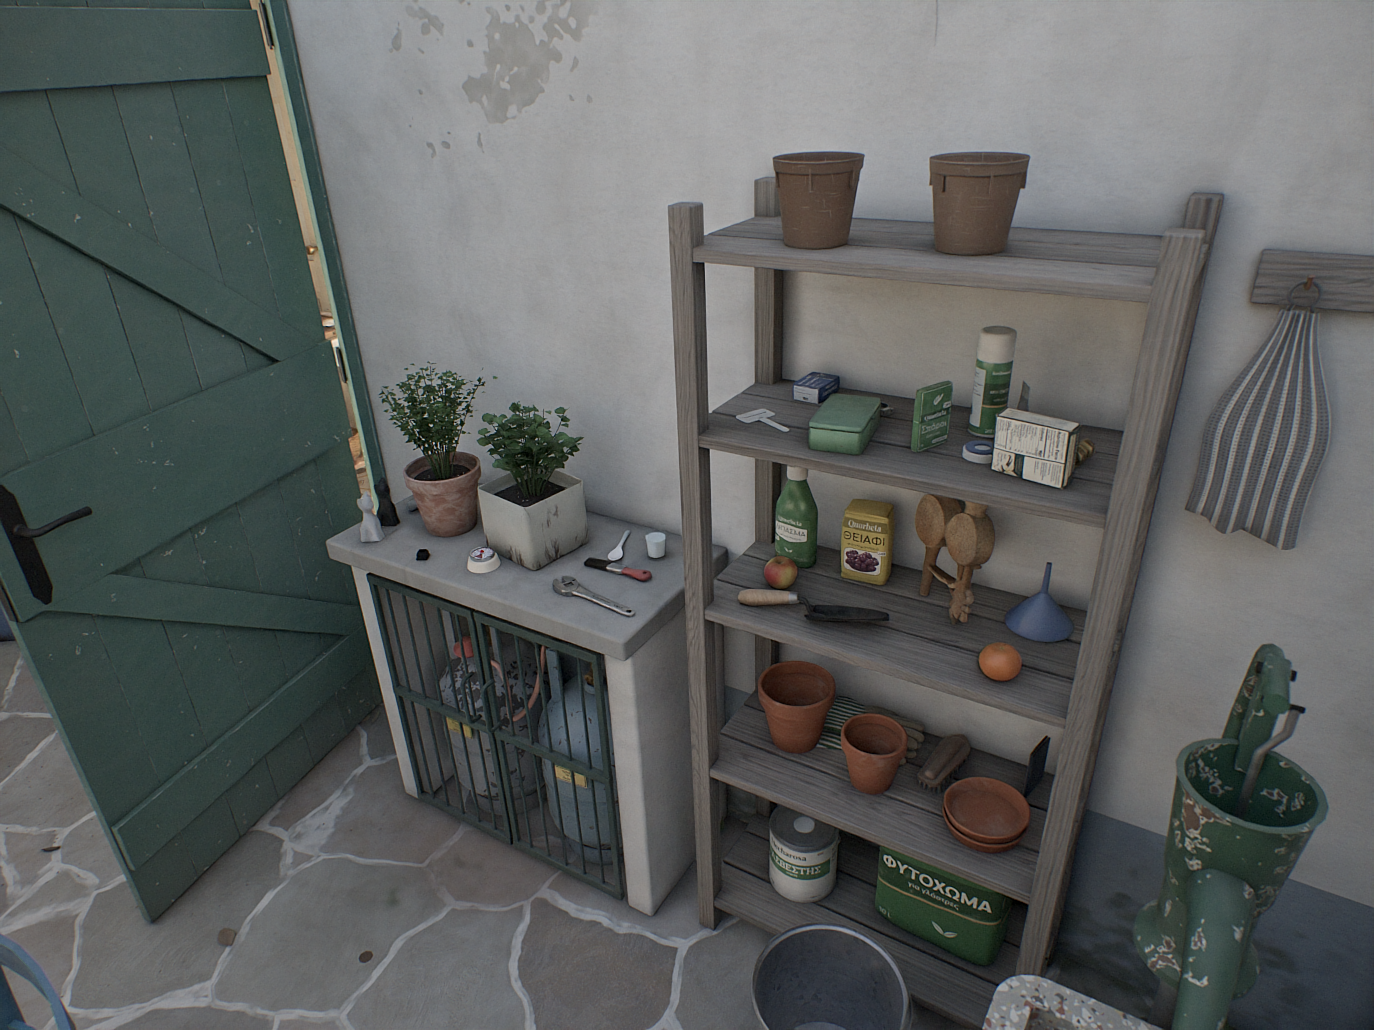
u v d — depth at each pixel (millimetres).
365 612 2184
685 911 2095
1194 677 1548
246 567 2234
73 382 1769
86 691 1883
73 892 2214
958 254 1237
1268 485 1304
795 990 1799
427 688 2349
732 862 2089
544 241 1890
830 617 1593
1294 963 1674
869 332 1597
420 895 2165
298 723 2452
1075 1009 1015
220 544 2151
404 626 2231
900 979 1656
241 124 2045
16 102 1604
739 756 1853
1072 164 1325
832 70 1447
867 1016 1773
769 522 1831
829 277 1594
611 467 2057
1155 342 1074
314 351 2320
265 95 2094
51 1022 1915
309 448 2351
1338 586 1372
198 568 2102
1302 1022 1716
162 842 2092
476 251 2000
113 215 1797
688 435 1497
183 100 1904
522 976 1965
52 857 2315
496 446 1895
